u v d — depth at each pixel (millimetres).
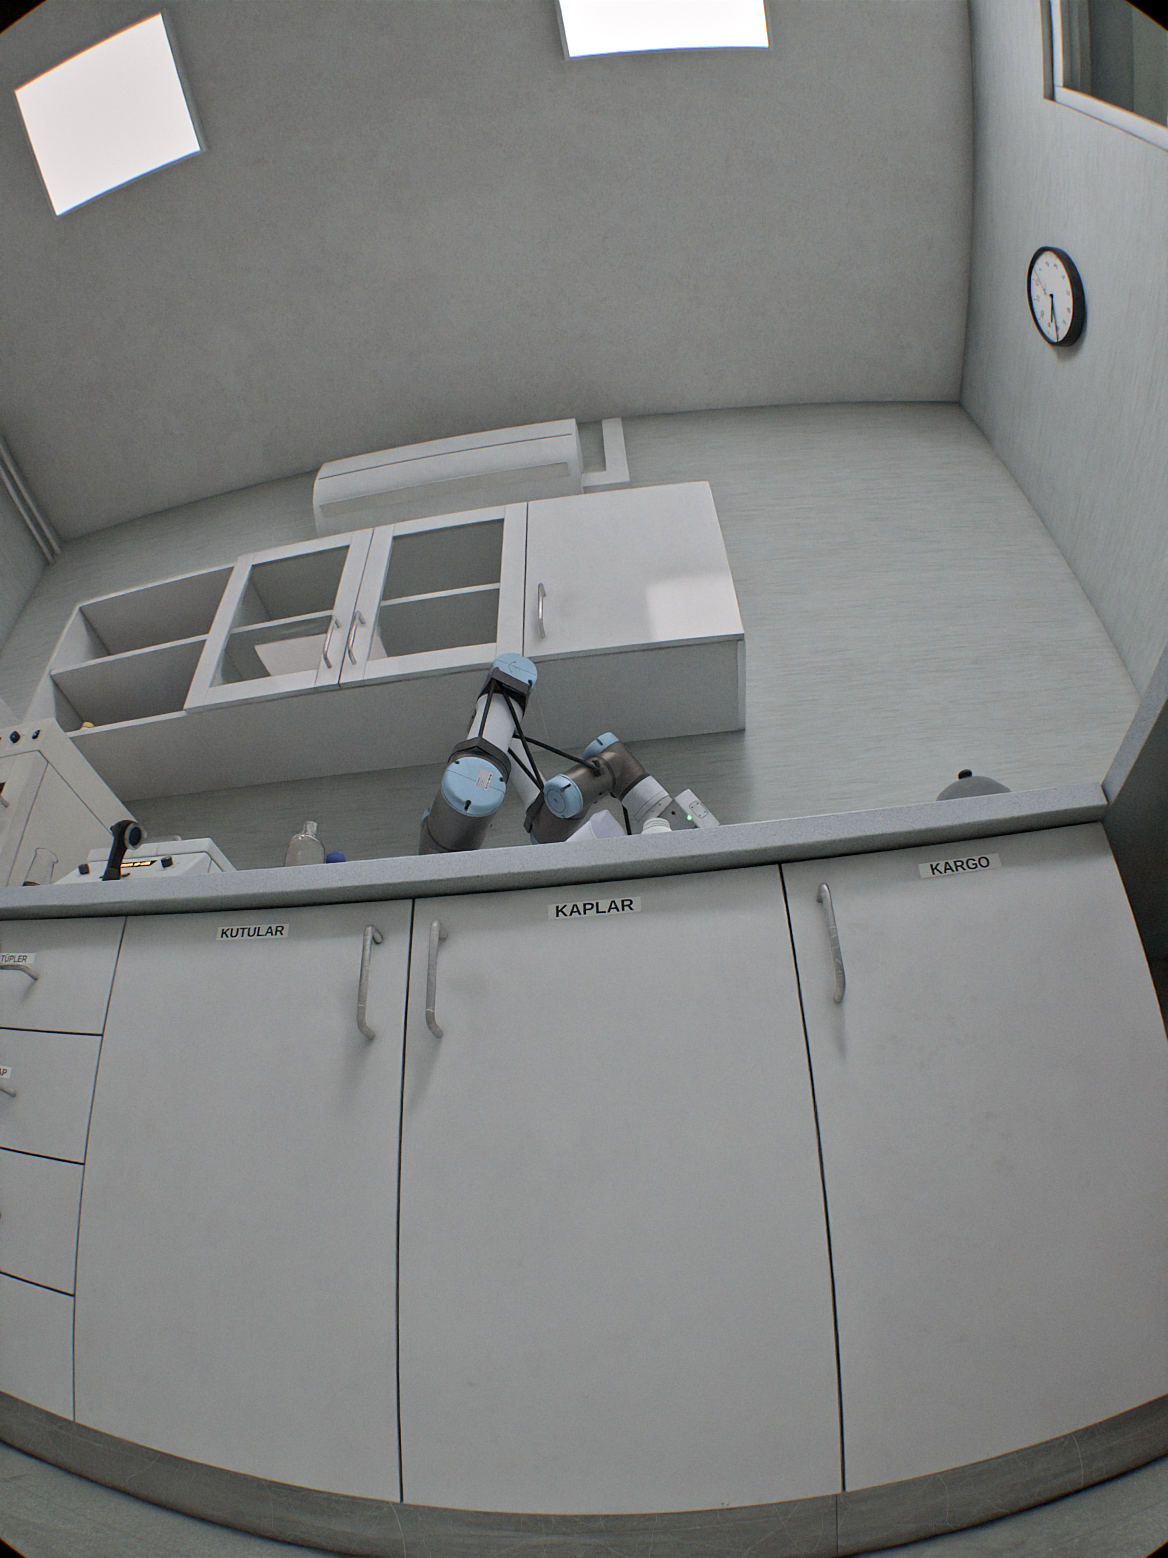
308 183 2038
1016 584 2142
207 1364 736
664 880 1047
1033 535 2256
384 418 2799
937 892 981
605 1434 672
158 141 1768
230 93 1717
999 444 2473
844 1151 822
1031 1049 846
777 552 2316
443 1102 916
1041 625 2043
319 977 1028
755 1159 833
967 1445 594
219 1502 663
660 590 1835
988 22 1412
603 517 2016
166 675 2123
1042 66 1302
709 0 1557
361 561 2053
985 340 2351
